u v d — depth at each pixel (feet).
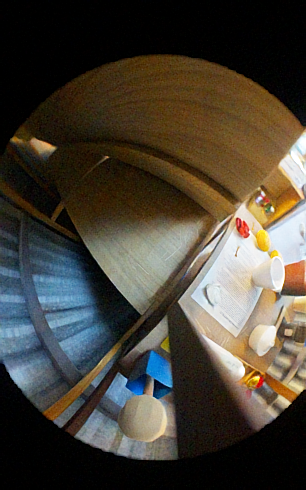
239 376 0.478
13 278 0.366
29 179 1.209
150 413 0.186
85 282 2.002
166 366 0.659
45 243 1.384
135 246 1.253
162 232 1.273
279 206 2.526
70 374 0.341
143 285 1.162
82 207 1.442
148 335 0.815
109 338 1.356
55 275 1.211
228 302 0.836
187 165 0.626
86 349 0.843
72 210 1.454
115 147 0.835
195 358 0.185
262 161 0.191
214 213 1.063
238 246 0.922
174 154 0.603
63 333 0.728
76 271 1.976
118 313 2.177
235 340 0.748
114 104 0.216
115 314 2.045
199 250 1.213
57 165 2.247
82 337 0.912
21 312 0.322
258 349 0.523
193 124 0.262
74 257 2.326
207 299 0.855
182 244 1.235
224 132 0.211
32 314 0.402
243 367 0.546
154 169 1.104
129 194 1.418
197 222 1.284
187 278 2.182
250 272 0.875
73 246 2.502
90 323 1.288
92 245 1.285
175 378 0.167
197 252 1.210
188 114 0.215
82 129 0.585
